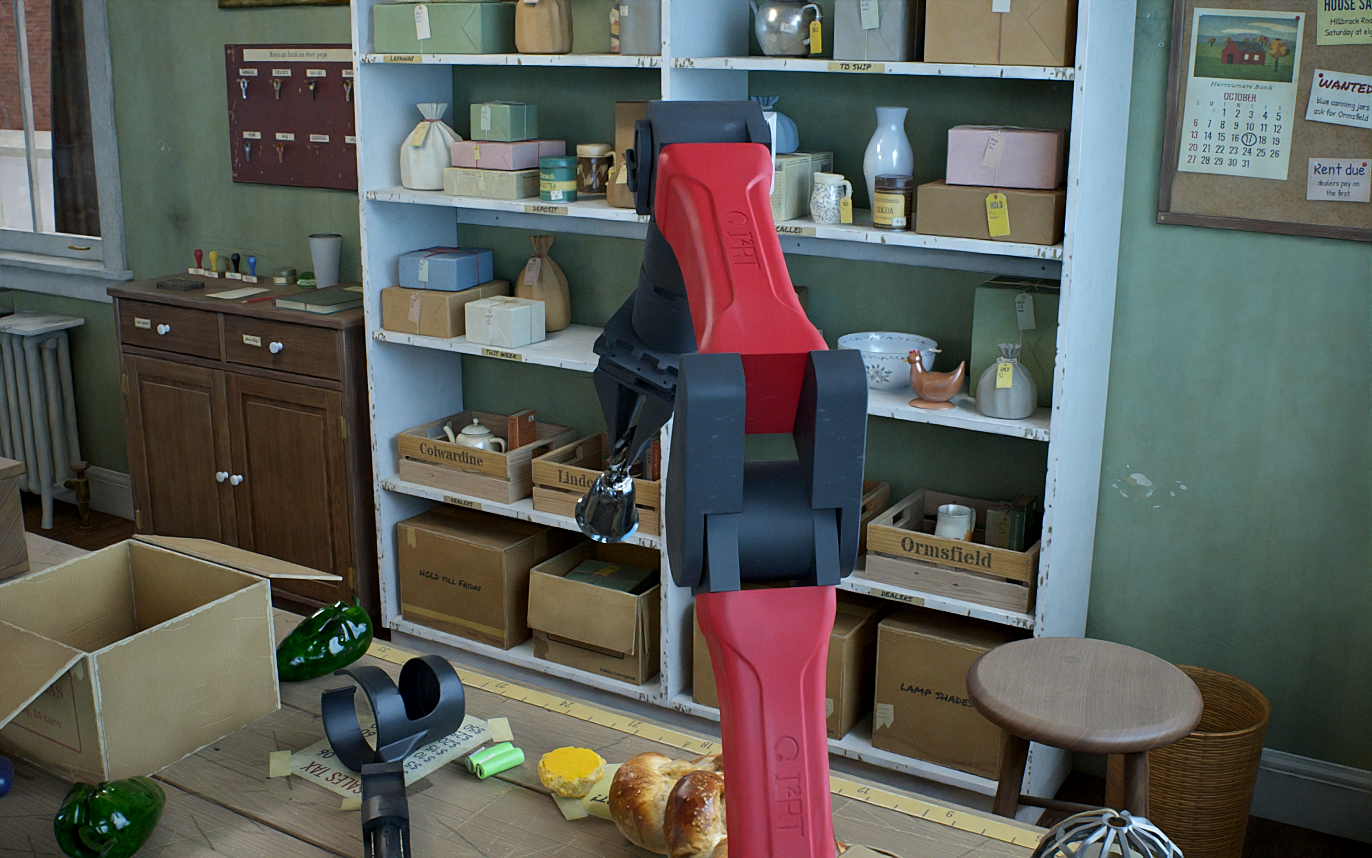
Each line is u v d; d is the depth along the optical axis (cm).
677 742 126.8
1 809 113.4
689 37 283.9
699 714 312.4
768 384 71.0
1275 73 252.8
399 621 356.1
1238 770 258.1
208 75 394.0
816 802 69.3
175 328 372.9
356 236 378.5
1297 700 277.9
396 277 341.3
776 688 69.7
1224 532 278.2
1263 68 253.6
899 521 296.5
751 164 80.6
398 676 139.3
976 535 299.7
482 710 132.6
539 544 344.7
